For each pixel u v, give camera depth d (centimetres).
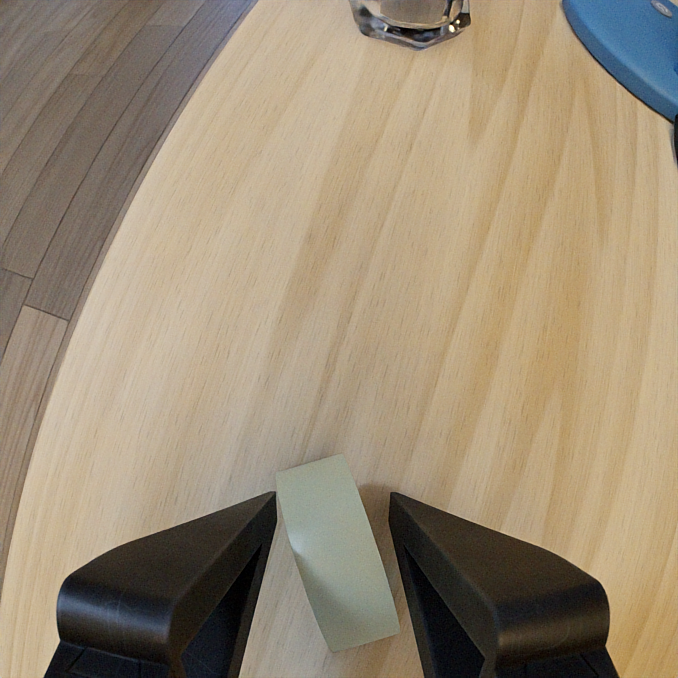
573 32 24.2
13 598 15.4
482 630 6.8
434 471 17.5
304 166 20.5
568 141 21.6
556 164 21.1
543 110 22.0
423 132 21.2
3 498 84.9
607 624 6.2
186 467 17.2
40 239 100.0
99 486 16.9
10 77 115.2
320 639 15.8
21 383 91.4
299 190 20.2
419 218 20.0
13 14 125.8
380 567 11.5
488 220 20.1
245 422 17.7
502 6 24.4
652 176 21.4
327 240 19.6
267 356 18.4
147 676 5.9
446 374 18.4
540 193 20.6
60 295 96.6
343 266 19.4
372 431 17.8
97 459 17.2
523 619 6.3
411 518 11.4
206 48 115.9
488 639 6.5
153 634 6.2
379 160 20.7
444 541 9.6
